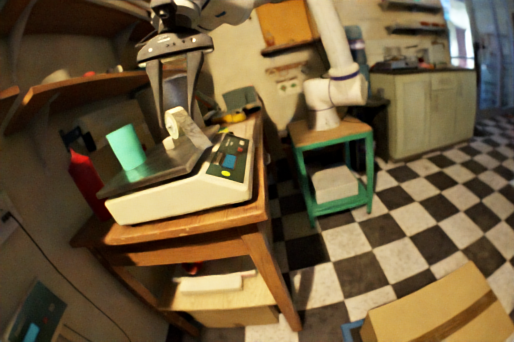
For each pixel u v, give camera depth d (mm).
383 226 1123
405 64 1257
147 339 568
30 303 170
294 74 1692
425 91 1298
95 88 476
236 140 538
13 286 166
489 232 713
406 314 389
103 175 660
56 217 399
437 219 993
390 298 726
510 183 869
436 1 1206
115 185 340
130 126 390
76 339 282
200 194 346
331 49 792
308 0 659
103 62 691
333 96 969
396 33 1467
